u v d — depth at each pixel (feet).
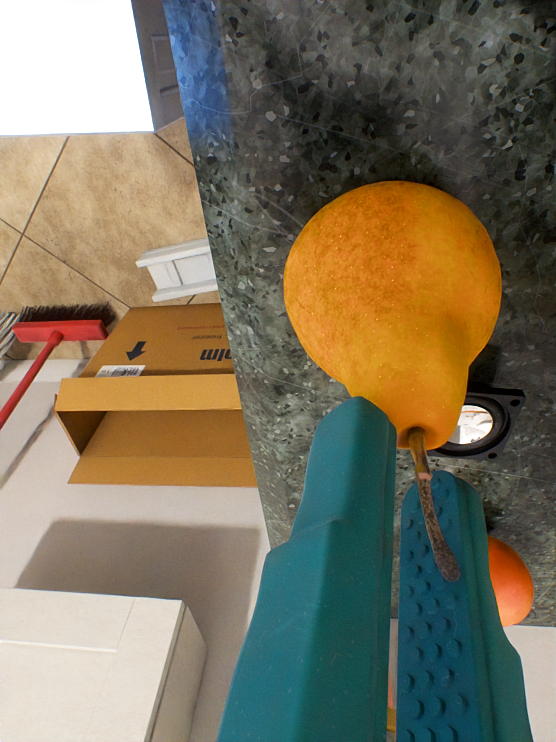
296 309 0.487
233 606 2.546
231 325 0.744
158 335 3.783
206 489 3.240
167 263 3.792
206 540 2.904
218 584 2.658
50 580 2.768
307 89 0.503
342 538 0.227
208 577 2.699
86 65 0.680
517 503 0.886
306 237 0.469
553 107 0.489
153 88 0.708
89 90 0.700
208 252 3.599
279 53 0.485
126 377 3.122
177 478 3.139
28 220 3.848
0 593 2.137
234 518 3.022
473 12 0.448
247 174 0.565
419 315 0.385
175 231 3.776
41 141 3.438
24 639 1.954
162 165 3.463
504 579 0.804
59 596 2.100
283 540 1.071
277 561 0.247
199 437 3.420
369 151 0.535
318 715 0.167
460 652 0.251
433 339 0.373
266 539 2.873
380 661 0.201
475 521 0.321
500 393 0.650
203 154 0.584
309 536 0.238
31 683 1.833
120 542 2.946
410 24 0.459
